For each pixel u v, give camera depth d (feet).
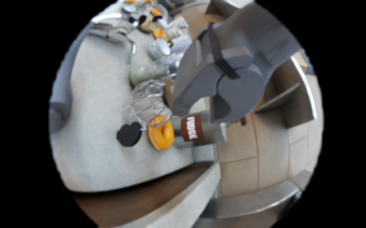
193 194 0.629
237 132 1.673
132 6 0.693
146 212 0.403
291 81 0.823
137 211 0.396
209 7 2.031
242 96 0.297
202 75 0.246
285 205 0.447
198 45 0.323
